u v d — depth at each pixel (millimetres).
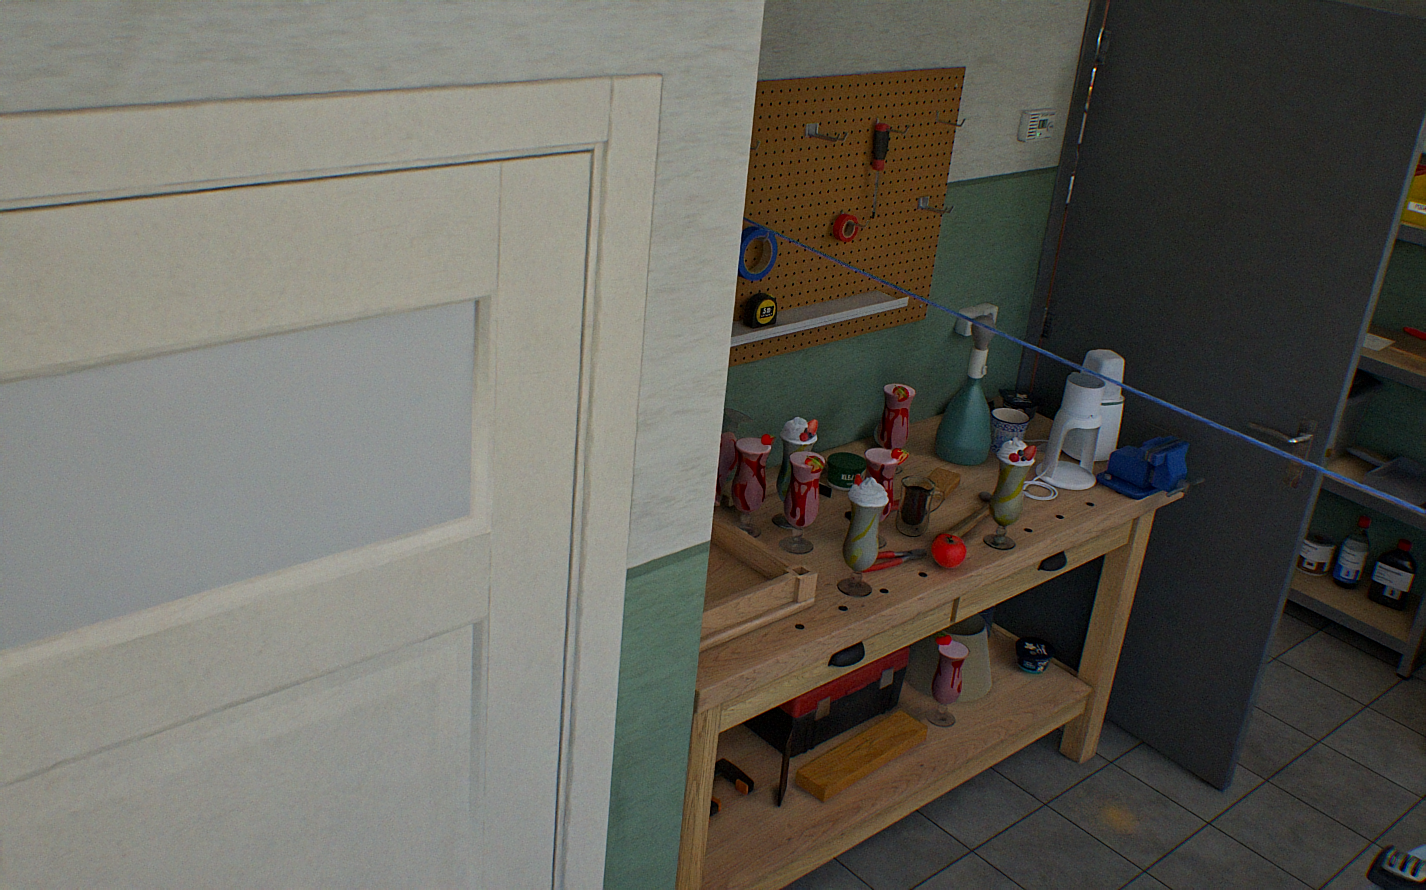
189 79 1025
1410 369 4109
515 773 1545
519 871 1612
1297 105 3160
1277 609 3460
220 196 1074
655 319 1430
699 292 1458
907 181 3200
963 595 3027
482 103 1184
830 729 3331
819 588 2792
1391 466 4415
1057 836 3477
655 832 1761
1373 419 4556
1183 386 3539
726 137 1402
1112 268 3633
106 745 1187
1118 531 3415
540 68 1224
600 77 1261
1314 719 4055
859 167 3072
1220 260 3387
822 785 3130
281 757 1321
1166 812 3602
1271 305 3307
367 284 1189
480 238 1249
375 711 1379
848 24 2918
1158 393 3601
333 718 1346
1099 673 3637
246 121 1053
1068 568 3310
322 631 1295
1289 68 3159
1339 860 3492
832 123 2963
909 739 3320
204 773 1269
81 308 1035
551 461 1407
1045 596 4034
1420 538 4522
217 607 1212
